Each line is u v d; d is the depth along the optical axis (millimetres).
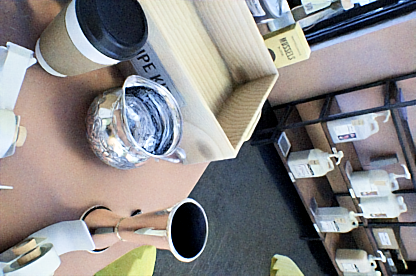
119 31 266
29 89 310
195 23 521
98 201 346
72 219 321
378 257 2781
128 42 271
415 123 2416
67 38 269
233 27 523
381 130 2559
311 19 4135
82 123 347
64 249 299
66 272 308
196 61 506
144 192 396
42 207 301
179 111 355
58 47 283
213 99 524
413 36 2102
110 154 322
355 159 2684
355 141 2710
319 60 2448
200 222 283
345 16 2464
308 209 2605
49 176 311
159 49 352
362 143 2693
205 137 405
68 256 312
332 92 2523
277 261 122
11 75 253
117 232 304
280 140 2406
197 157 434
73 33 264
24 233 286
